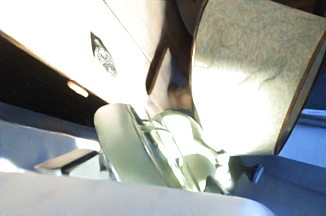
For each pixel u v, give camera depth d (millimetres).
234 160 1491
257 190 1945
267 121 192
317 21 140
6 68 486
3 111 462
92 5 203
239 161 1648
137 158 65
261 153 266
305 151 1015
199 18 163
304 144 1015
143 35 266
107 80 255
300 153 1033
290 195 1719
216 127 233
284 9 148
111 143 63
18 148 243
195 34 168
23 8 165
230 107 197
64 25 193
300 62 146
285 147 1085
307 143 1004
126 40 250
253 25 151
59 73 326
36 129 250
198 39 170
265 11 149
